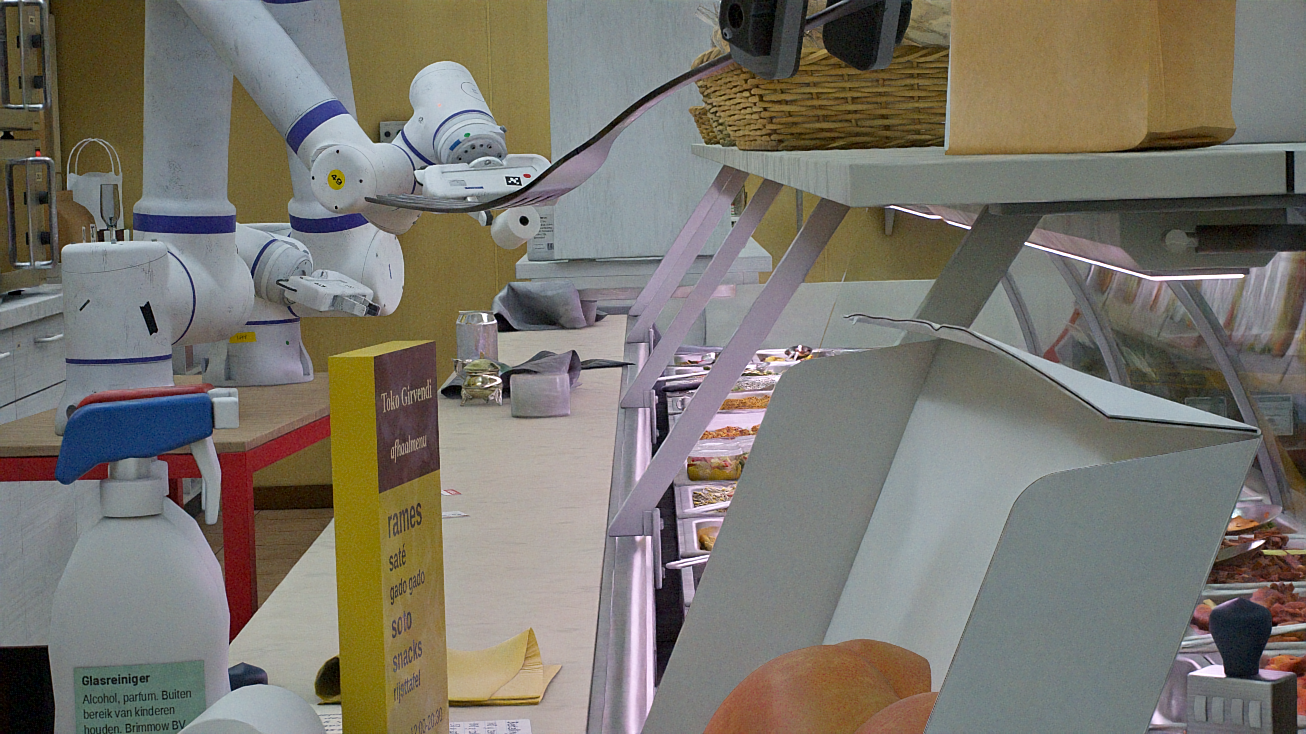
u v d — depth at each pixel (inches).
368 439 53.87
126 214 392.13
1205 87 63.58
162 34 179.44
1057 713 24.25
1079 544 24.16
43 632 252.80
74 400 175.01
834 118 103.81
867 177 58.63
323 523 379.00
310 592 102.49
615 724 78.98
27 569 247.15
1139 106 63.32
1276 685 54.61
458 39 390.53
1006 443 31.92
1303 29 74.55
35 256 258.79
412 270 392.75
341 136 169.38
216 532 373.22
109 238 361.95
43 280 261.90
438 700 57.42
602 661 86.98
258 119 391.25
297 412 186.62
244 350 208.58
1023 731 24.23
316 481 394.78
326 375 216.22
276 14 200.86
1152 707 24.34
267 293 190.73
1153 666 24.32
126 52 390.57
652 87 298.06
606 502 125.36
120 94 390.97
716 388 113.49
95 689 61.66
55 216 258.39
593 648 89.54
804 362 36.74
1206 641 104.01
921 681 31.22
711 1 298.91
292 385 208.02
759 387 214.77
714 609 36.83
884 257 392.74
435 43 390.56
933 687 31.12
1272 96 75.31
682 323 167.74
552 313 241.13
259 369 208.14
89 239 352.90
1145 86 63.10
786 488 36.82
